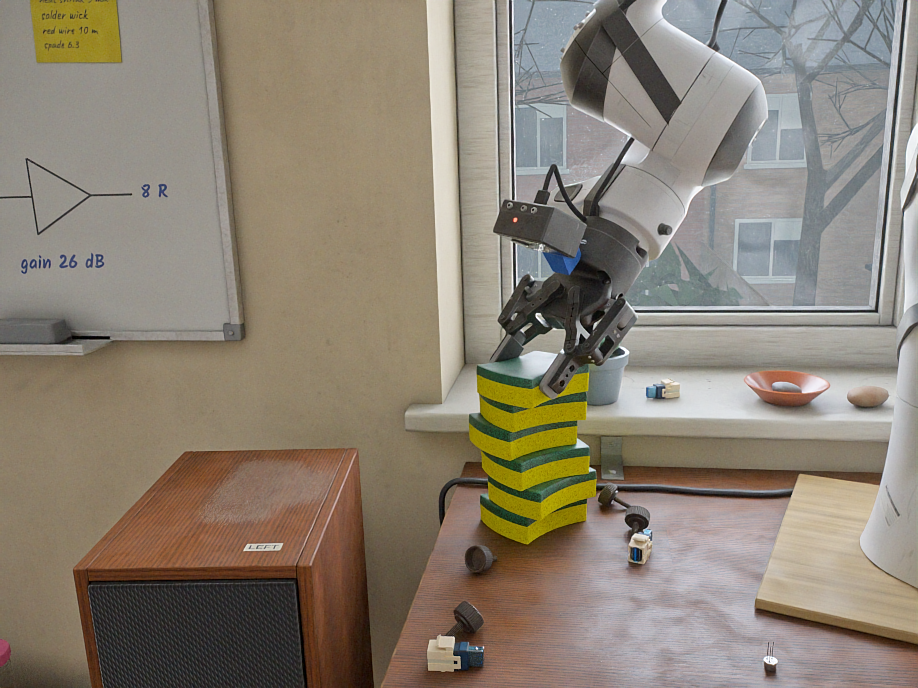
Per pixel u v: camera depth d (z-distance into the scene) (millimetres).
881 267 1080
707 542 764
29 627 1173
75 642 1168
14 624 1176
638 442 972
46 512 1121
